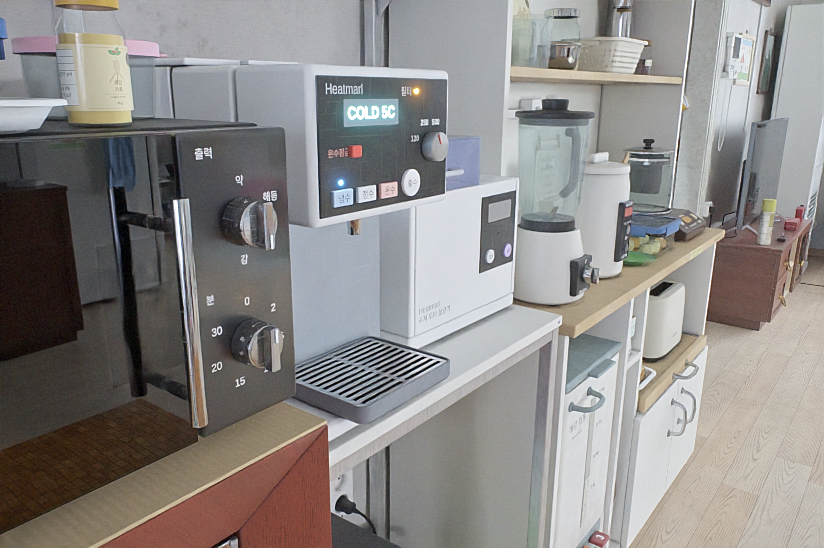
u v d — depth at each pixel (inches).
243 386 21.33
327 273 32.42
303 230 30.63
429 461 58.56
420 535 61.26
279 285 21.83
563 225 50.18
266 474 21.54
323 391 29.07
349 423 28.97
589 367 53.66
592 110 83.85
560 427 49.98
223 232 19.68
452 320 40.96
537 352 49.42
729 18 132.56
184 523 19.26
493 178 43.77
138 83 30.19
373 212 27.88
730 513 78.77
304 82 23.90
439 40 48.87
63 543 16.70
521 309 46.62
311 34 46.16
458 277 40.52
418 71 28.74
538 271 50.12
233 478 20.04
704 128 133.20
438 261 38.53
